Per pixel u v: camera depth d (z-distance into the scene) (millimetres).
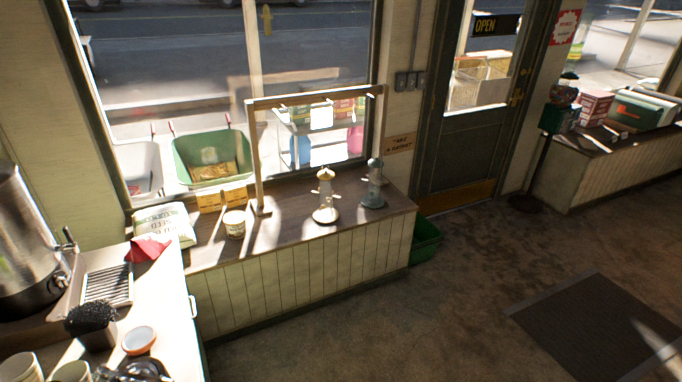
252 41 4150
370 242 2178
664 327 2215
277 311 2117
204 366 1590
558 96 2727
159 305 1163
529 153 3299
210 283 1789
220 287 1831
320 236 1941
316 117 2715
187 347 1041
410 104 2400
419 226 2778
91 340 983
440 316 2242
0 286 936
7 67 1415
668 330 2198
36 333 996
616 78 7236
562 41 2743
